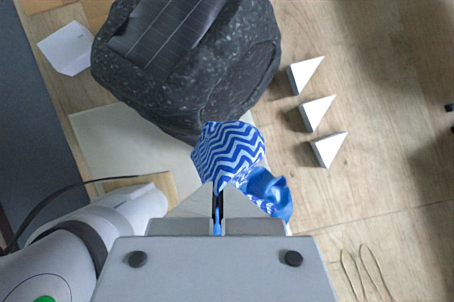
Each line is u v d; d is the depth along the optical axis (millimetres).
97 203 302
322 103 396
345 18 413
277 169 438
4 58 1324
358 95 423
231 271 79
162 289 73
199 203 121
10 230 1389
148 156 444
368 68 418
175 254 83
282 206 417
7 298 137
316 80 423
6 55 1323
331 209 440
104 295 72
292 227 445
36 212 269
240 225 107
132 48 214
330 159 402
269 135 434
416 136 424
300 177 437
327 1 412
